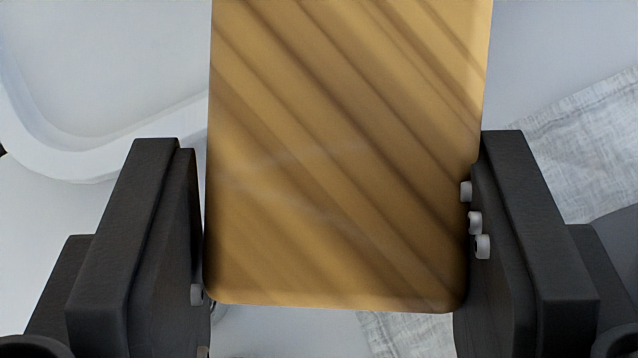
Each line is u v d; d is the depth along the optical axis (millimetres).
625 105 450
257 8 107
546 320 85
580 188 447
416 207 112
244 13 107
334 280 114
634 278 263
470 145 111
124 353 87
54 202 458
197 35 424
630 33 455
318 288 114
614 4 457
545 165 449
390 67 109
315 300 114
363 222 112
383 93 109
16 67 425
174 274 102
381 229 112
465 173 112
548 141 450
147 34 425
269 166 111
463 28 108
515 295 88
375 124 110
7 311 453
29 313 452
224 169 111
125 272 90
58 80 424
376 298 114
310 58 108
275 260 113
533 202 100
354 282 114
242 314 448
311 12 107
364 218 112
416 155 111
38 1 428
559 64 455
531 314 87
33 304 453
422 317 443
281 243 113
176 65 423
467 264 115
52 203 458
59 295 102
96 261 92
